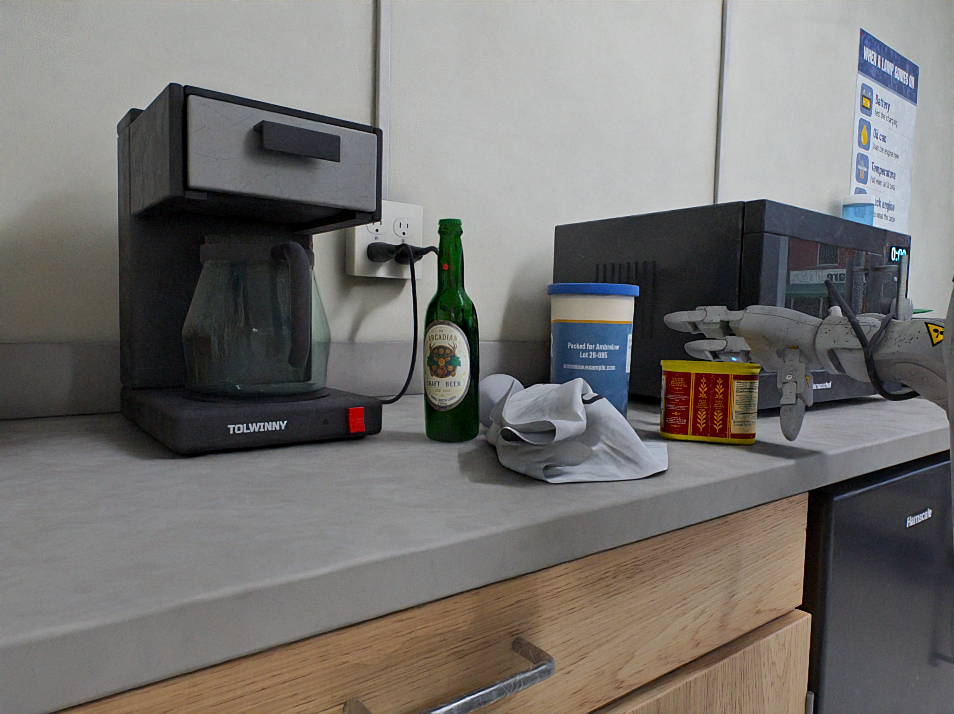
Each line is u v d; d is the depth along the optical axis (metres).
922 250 2.363
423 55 1.044
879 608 0.847
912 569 0.910
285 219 0.721
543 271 1.234
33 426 0.695
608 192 1.329
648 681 0.559
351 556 0.344
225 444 0.576
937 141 2.380
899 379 0.602
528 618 0.466
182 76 0.831
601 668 0.519
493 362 1.154
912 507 0.894
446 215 1.092
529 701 0.472
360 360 0.994
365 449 0.619
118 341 0.807
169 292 0.701
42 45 0.741
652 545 0.549
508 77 1.152
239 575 0.316
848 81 1.929
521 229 1.194
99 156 0.782
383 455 0.594
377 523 0.400
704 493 0.530
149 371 0.694
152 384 0.696
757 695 0.667
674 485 0.511
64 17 0.751
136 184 0.646
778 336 0.672
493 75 1.132
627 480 0.523
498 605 0.447
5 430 0.669
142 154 0.622
